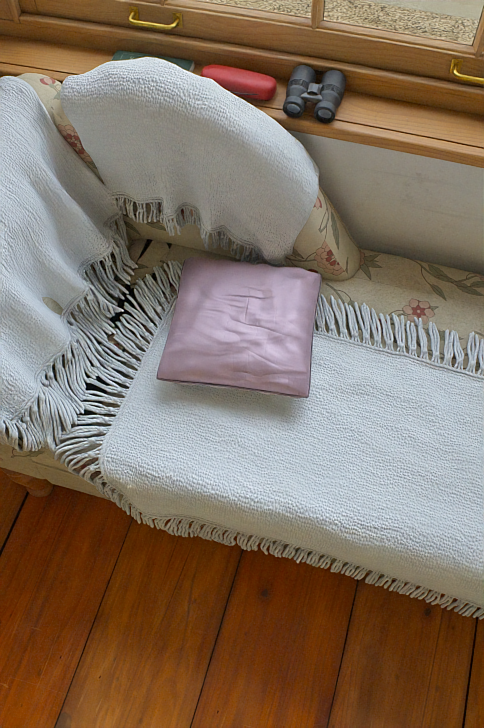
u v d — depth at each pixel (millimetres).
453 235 1468
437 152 1255
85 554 1590
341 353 1352
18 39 1440
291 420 1280
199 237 1466
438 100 1294
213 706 1420
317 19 1246
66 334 1291
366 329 1375
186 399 1297
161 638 1492
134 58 1370
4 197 1193
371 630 1494
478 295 1432
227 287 1317
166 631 1500
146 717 1410
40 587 1551
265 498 1195
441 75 1265
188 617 1515
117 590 1546
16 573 1568
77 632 1500
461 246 1490
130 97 1179
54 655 1475
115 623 1509
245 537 1284
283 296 1314
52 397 1269
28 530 1620
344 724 1399
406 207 1438
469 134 1266
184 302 1316
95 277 1404
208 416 1279
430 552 1153
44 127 1285
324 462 1236
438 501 1194
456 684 1434
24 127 1262
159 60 1208
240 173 1243
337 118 1292
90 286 1334
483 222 1410
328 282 1453
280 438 1261
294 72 1294
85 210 1383
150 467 1229
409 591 1286
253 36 1308
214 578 1558
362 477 1220
